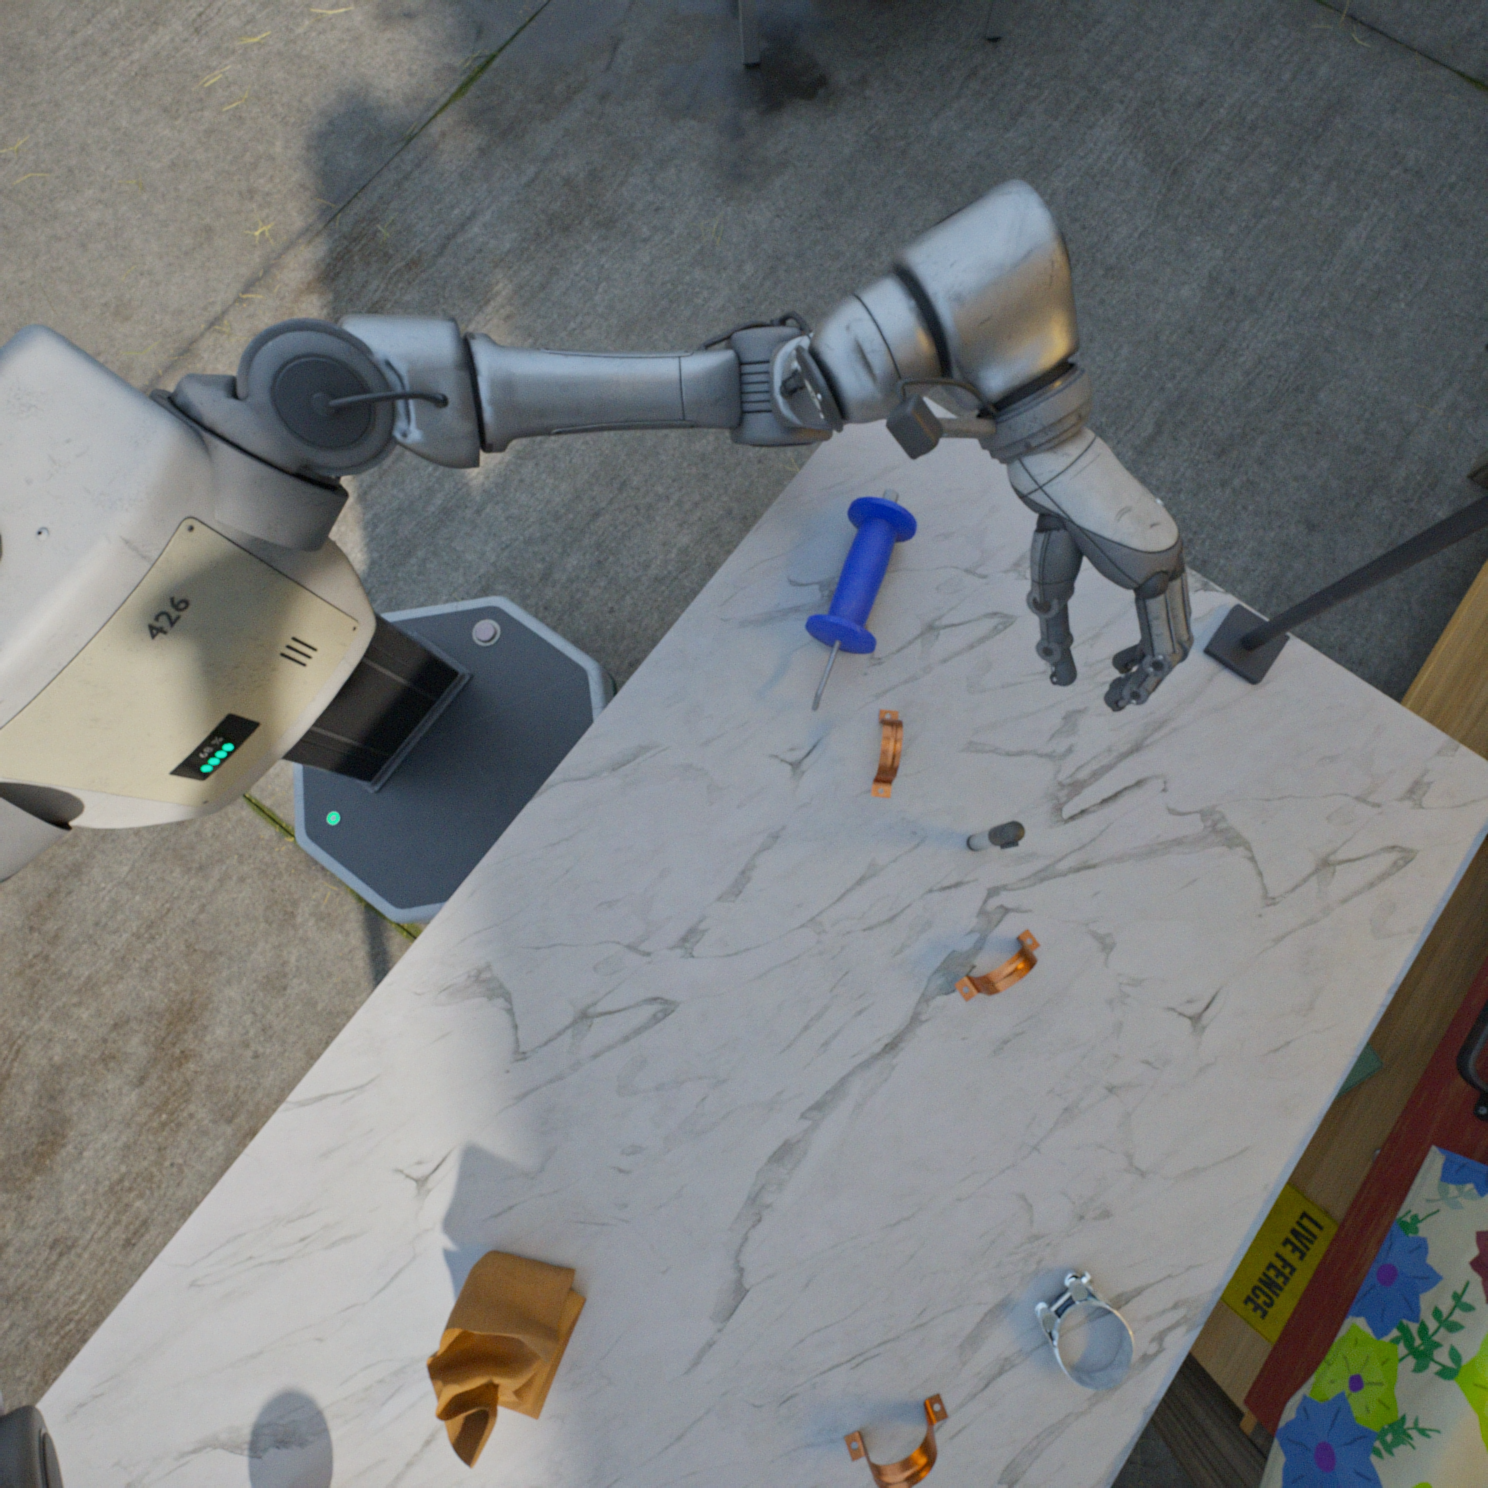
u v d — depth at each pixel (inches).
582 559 63.14
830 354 15.72
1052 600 18.36
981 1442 24.93
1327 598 24.93
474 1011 27.78
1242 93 71.56
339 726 42.61
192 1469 25.06
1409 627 61.10
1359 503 63.26
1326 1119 45.88
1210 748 29.35
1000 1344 25.47
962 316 15.04
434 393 22.95
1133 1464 50.08
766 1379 25.36
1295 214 68.87
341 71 73.39
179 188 70.95
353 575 27.41
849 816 29.01
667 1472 24.87
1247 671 29.44
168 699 22.65
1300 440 64.45
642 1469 24.90
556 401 24.57
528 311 67.87
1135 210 69.16
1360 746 29.29
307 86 73.08
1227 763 29.22
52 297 68.78
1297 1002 27.49
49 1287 52.95
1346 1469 22.37
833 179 70.23
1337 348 66.13
